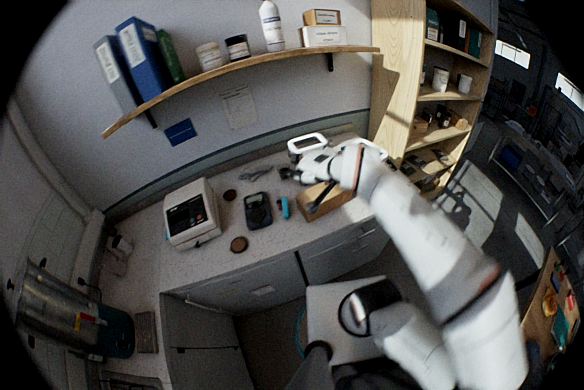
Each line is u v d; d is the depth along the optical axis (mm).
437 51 732
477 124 1619
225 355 799
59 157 406
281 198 737
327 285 591
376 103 926
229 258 644
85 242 574
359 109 1002
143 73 325
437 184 1638
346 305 452
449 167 1406
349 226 679
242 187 884
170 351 456
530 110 1707
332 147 993
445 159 1311
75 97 311
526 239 1036
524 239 1050
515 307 56
